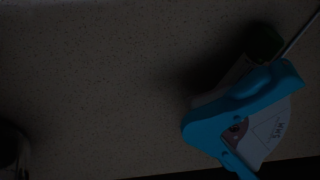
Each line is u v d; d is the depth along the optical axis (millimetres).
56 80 298
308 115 358
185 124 280
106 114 324
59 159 346
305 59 320
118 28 280
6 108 306
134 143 348
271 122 291
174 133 348
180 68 308
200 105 297
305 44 311
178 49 297
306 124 365
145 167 368
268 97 265
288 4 288
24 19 266
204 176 1553
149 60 299
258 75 267
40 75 293
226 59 309
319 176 552
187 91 322
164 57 300
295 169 557
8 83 293
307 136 375
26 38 274
